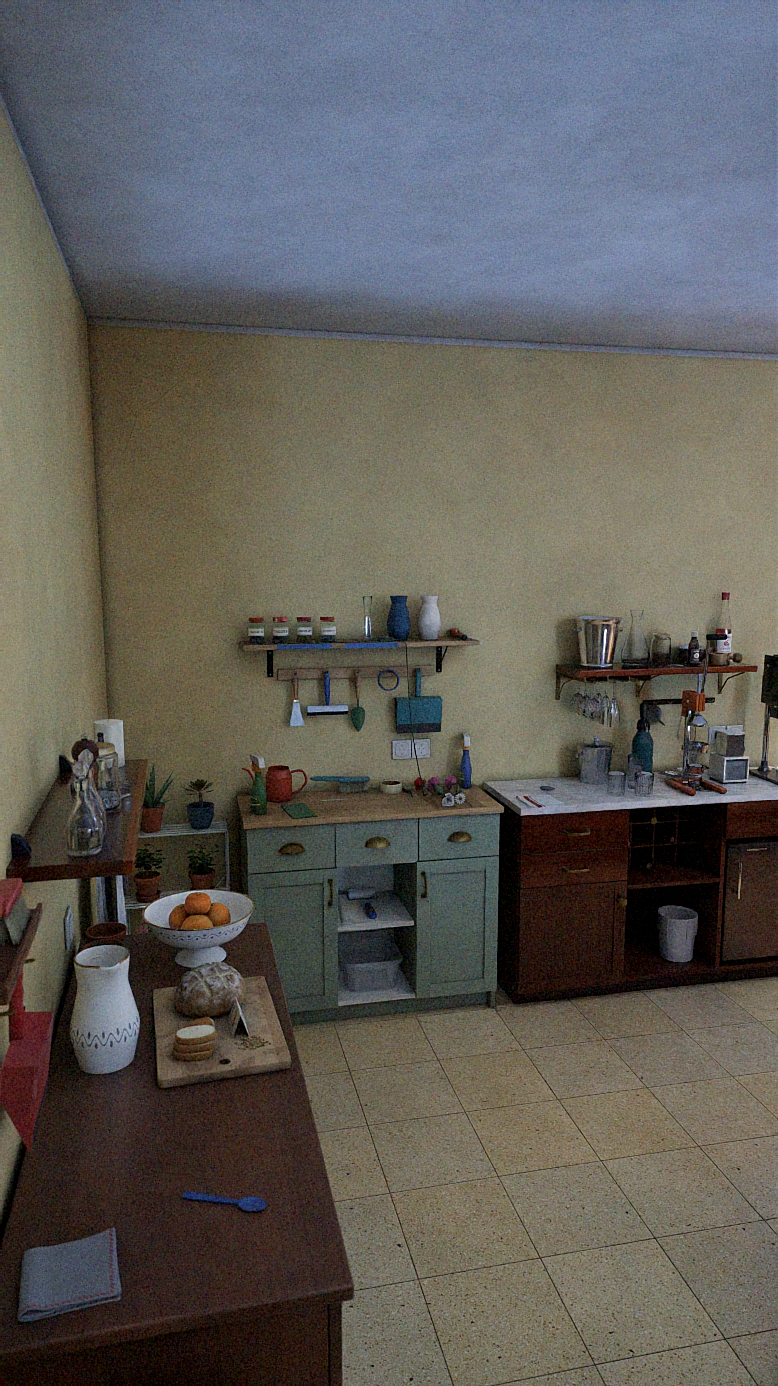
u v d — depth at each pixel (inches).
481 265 111.99
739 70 68.10
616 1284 94.37
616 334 146.58
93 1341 47.12
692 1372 84.55
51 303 95.74
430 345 148.10
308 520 148.04
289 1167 59.44
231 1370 49.77
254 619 143.80
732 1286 94.28
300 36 63.45
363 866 158.24
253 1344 49.83
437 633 150.22
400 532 151.65
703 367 158.95
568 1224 102.61
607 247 105.78
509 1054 137.12
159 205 93.35
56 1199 56.68
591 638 154.15
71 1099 66.95
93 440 138.88
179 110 73.80
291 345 143.39
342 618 151.70
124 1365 48.35
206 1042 70.93
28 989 67.21
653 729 167.50
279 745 152.62
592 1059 135.84
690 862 160.47
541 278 117.23
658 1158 113.79
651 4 60.03
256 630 143.84
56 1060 72.10
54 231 100.99
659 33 63.27
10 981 46.27
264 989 81.95
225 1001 76.76
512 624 158.42
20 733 67.37
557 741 163.66
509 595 157.50
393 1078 130.81
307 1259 51.78
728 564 165.74
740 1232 101.66
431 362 148.55
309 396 145.15
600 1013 149.44
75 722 101.67
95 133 77.87
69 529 103.04
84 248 106.37
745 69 67.98
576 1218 103.54
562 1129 119.35
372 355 146.33
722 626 167.39
